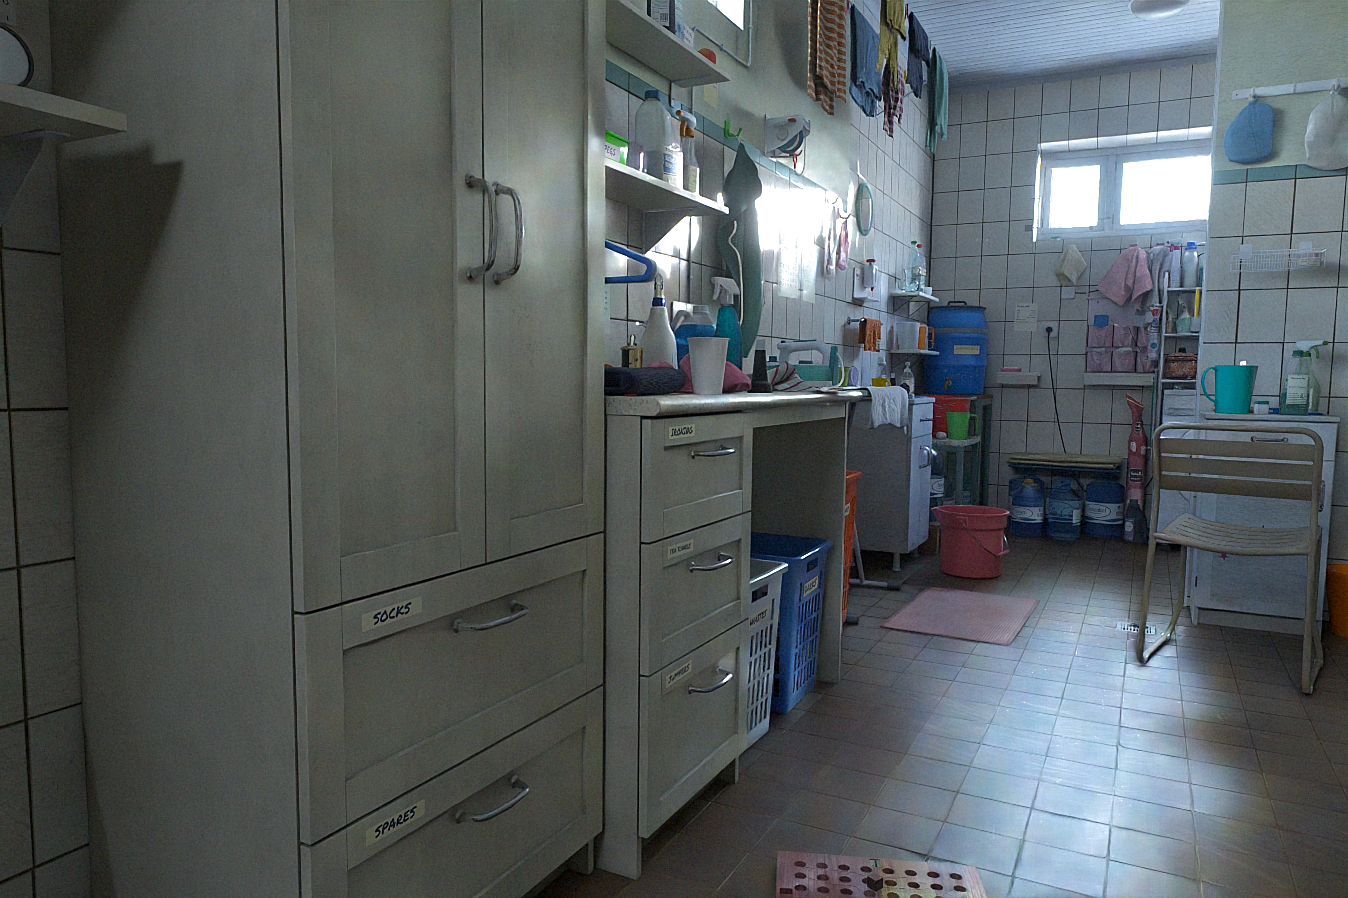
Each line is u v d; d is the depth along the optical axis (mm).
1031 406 5655
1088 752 2256
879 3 4431
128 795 1235
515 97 1354
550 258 1453
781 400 2075
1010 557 4709
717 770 1915
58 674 1244
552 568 1489
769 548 2770
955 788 2049
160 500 1155
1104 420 5470
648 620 1612
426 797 1249
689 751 1806
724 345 1878
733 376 1999
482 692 1357
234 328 1065
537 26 1392
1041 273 5572
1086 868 1720
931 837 1830
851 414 3826
